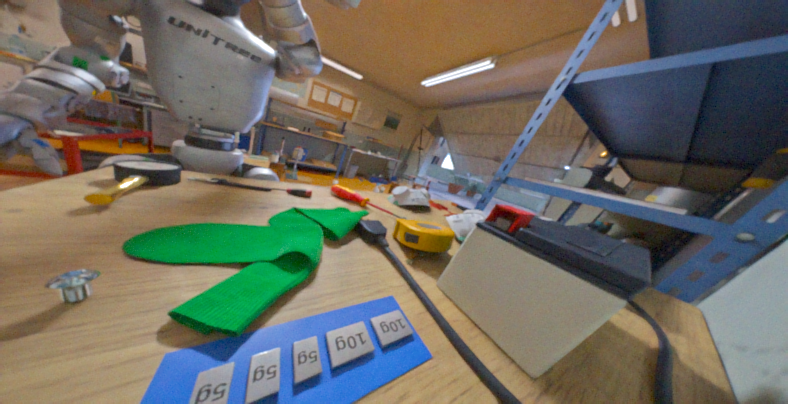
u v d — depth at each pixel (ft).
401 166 15.784
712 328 0.734
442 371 0.335
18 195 0.507
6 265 0.328
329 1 0.783
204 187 0.857
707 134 2.004
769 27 1.660
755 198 1.929
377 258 0.637
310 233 0.616
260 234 0.592
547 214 7.087
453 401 0.295
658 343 0.550
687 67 1.191
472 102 10.825
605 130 2.558
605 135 2.732
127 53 7.162
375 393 0.281
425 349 0.364
